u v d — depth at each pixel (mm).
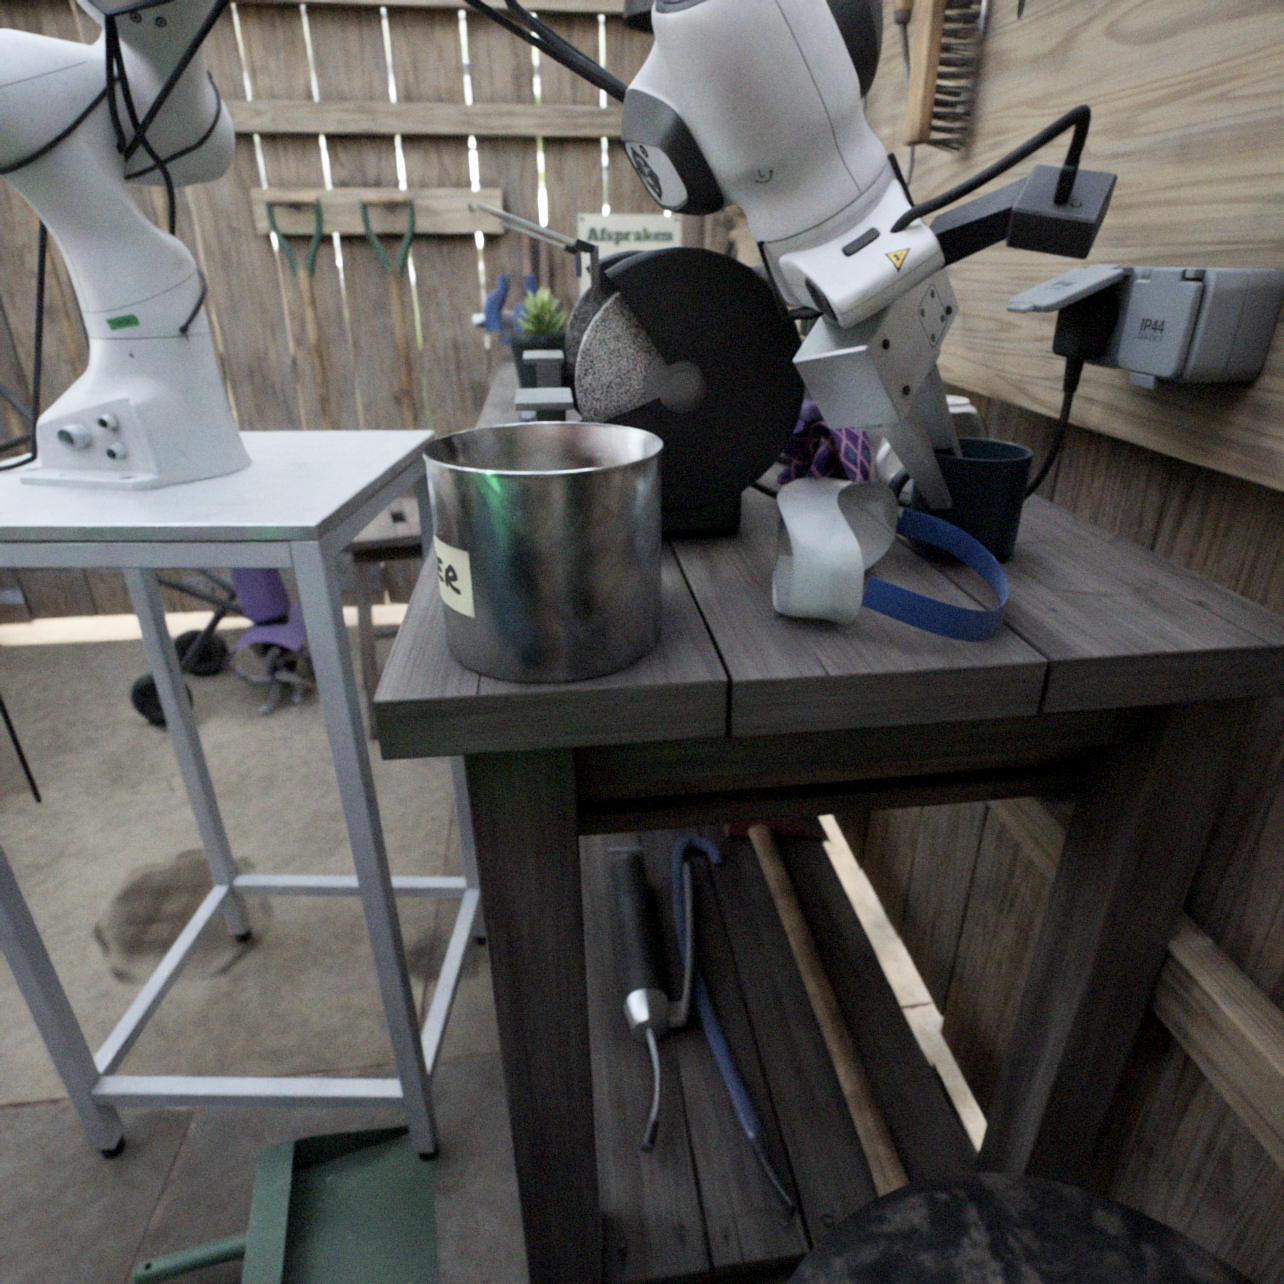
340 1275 958
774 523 739
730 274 547
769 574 621
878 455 821
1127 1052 732
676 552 668
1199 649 505
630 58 2164
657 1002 1020
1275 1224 643
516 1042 621
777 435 598
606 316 558
